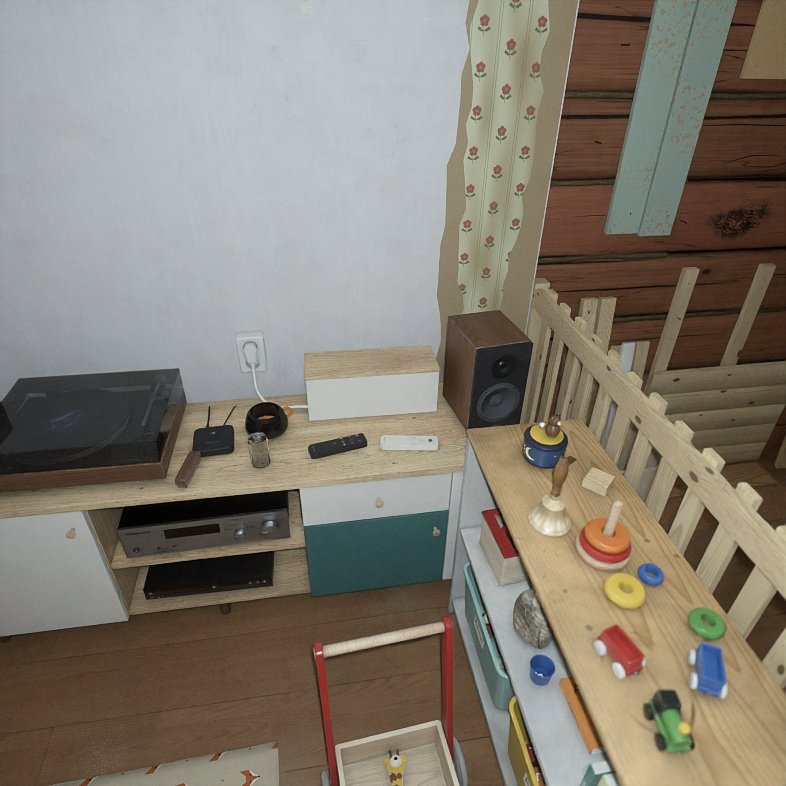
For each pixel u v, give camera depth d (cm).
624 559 98.1
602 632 84.9
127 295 149.2
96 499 131.2
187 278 149.4
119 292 148.4
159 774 132.5
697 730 76.5
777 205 170.9
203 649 159.7
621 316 186.9
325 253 151.9
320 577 159.6
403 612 171.0
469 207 151.3
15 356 153.4
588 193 159.3
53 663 155.3
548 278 172.0
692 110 148.9
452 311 168.2
